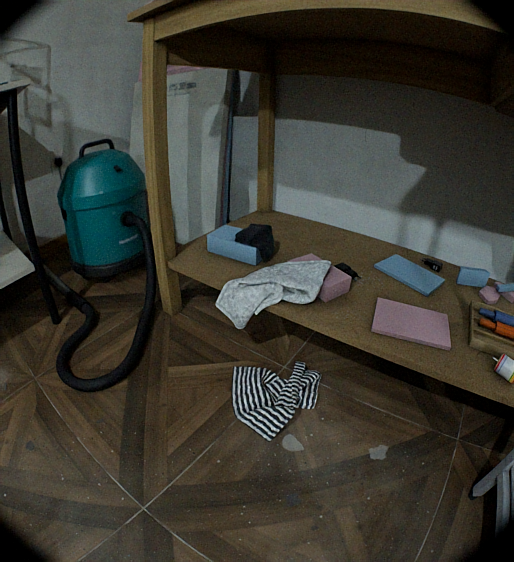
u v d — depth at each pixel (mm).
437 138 777
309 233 1027
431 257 909
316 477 512
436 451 525
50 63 908
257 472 525
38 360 727
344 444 574
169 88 1143
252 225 885
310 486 495
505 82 346
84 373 713
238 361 788
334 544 384
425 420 603
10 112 530
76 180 880
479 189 758
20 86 500
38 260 760
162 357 788
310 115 993
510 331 541
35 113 971
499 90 417
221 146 1099
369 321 639
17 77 810
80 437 550
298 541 396
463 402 629
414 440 561
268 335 875
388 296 719
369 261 870
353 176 1006
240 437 596
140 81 1269
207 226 1242
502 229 753
